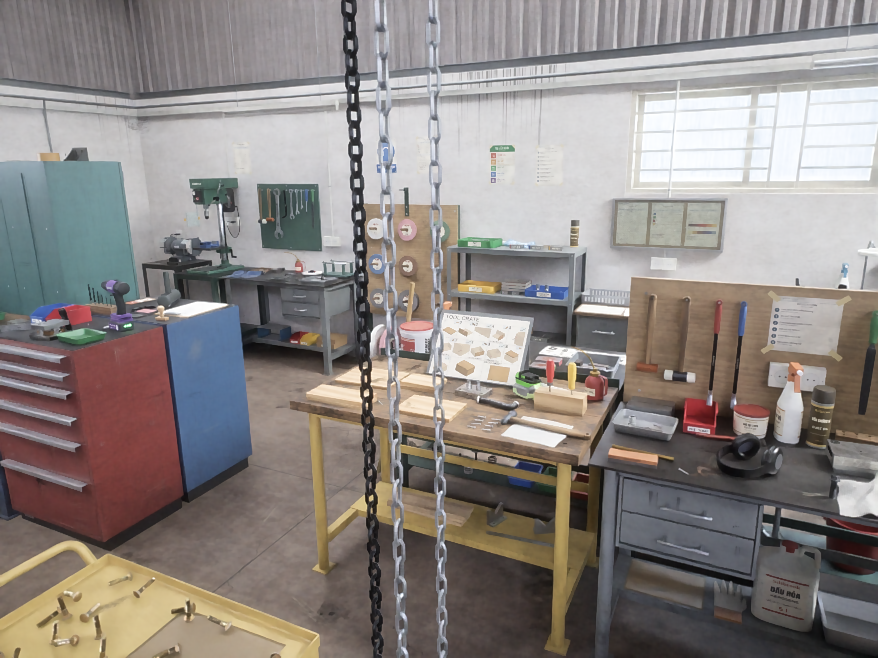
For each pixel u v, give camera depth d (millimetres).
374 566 806
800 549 2119
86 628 1413
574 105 4431
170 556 2846
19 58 5454
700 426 2177
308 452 3866
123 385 2854
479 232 4978
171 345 3082
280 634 1383
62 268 3308
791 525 2411
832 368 2140
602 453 2052
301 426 4259
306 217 5692
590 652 2252
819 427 2051
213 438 3398
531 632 2350
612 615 2242
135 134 6377
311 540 2949
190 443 3254
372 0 5089
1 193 3392
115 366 2807
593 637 2323
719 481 1863
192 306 3415
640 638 2316
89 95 5904
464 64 4770
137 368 2912
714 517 1897
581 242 4630
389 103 587
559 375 2730
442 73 4885
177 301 3582
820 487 1824
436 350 750
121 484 2897
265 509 3224
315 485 2623
